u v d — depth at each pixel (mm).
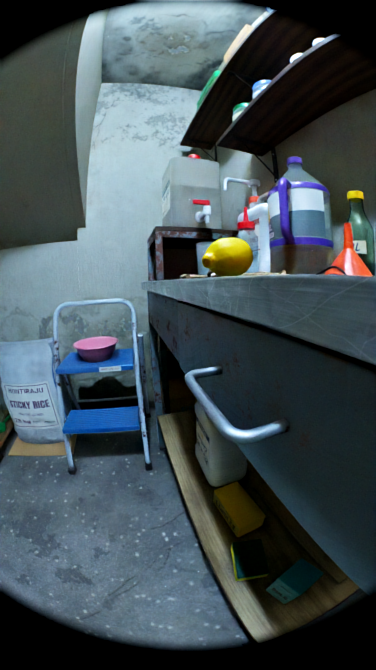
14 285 1045
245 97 657
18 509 533
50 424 967
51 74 348
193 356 307
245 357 170
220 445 535
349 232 309
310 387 105
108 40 482
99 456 943
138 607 265
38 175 741
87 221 1108
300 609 145
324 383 96
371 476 63
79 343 959
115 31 412
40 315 1123
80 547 457
